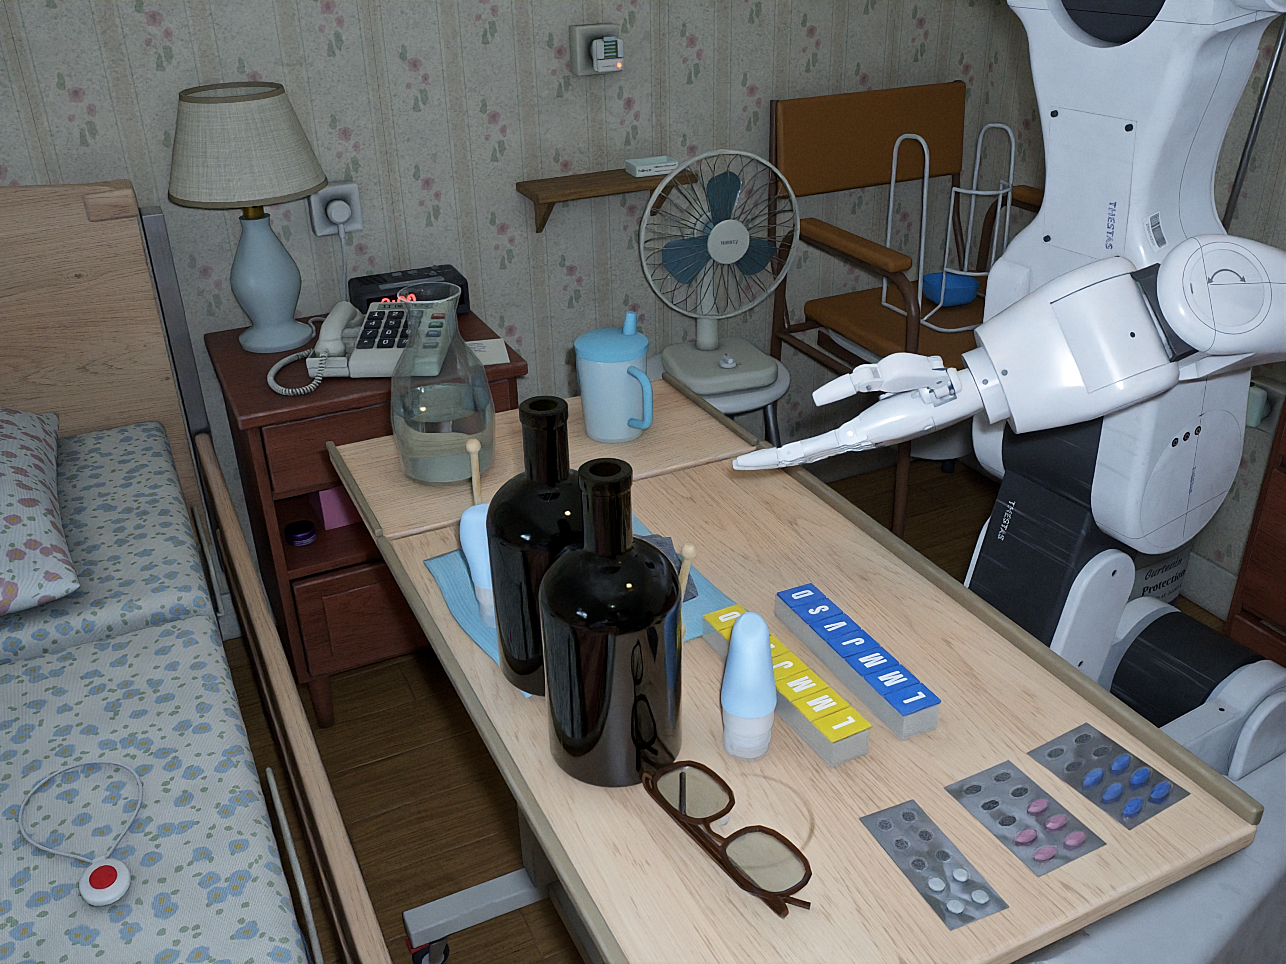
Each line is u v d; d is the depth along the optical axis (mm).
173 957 895
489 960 1536
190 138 1666
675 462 1157
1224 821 704
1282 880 1173
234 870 975
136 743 1124
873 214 2470
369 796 1819
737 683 727
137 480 1629
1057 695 817
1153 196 908
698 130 2205
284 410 1649
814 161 2273
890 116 2314
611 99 2101
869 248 1969
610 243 2224
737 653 720
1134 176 897
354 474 1148
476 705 808
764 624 732
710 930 640
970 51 2404
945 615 908
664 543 942
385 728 1966
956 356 2012
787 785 742
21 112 1703
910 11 2300
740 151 1961
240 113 1653
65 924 927
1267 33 1857
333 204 1904
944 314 2205
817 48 2243
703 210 1955
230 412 1912
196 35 1762
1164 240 924
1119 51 866
